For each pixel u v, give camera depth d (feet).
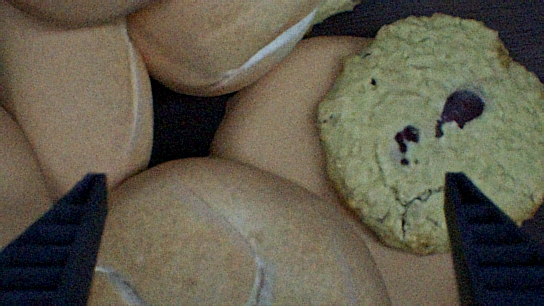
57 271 0.897
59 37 1.301
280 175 1.424
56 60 1.297
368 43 1.483
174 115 1.618
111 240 1.250
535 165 1.402
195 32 1.309
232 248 1.219
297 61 1.465
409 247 1.379
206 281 1.217
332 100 1.399
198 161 1.278
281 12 1.316
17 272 0.896
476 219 0.984
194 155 1.606
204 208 1.228
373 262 1.286
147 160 1.367
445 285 1.411
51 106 1.293
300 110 1.446
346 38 1.490
